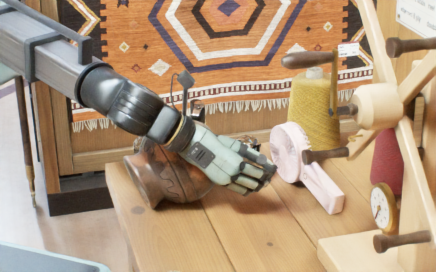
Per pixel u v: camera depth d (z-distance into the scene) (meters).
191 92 2.909
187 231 1.378
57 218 2.858
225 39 2.864
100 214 2.877
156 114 1.318
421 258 1.164
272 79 2.975
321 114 1.577
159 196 1.412
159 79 2.858
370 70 3.064
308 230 1.373
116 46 2.773
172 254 1.314
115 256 2.631
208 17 2.816
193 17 2.802
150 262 1.295
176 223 1.402
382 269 1.202
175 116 1.315
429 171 1.109
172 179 1.383
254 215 1.422
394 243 1.003
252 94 2.978
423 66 0.982
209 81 2.911
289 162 1.499
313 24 2.928
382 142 1.442
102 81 1.334
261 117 3.034
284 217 1.413
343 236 1.287
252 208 1.444
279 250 1.319
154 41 2.800
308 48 2.961
